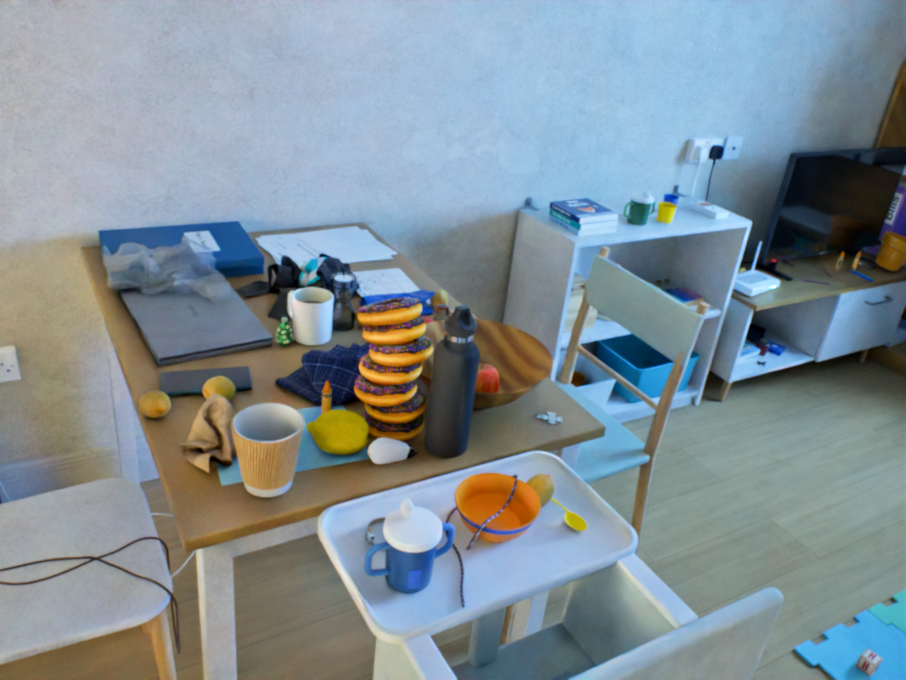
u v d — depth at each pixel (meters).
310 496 1.163
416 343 1.260
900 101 3.221
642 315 1.844
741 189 3.026
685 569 2.160
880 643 1.979
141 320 1.541
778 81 2.859
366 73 2.059
